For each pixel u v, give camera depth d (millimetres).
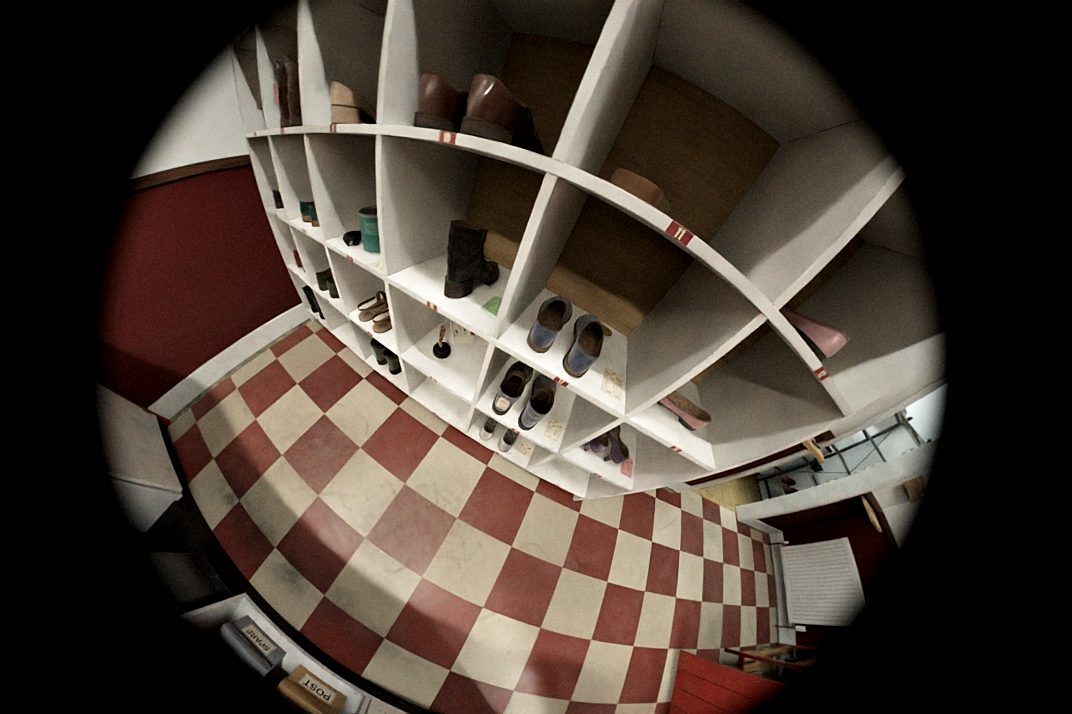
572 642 511
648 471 642
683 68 166
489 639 477
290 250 770
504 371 837
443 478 881
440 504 801
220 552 272
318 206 412
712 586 739
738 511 1164
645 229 444
